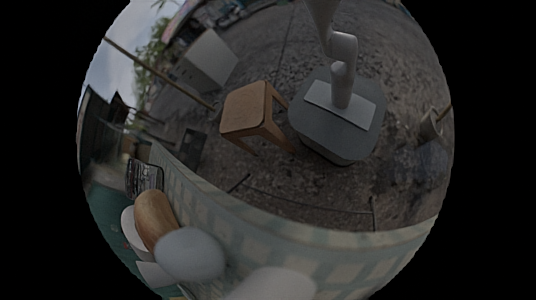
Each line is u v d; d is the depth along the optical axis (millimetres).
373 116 366
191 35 5824
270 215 97
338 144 422
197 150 1268
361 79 430
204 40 1081
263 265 56
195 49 1035
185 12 2760
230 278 58
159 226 70
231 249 73
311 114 520
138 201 77
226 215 88
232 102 613
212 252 56
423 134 263
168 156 217
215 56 1315
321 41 215
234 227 80
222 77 1521
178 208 130
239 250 70
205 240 64
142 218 61
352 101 426
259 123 478
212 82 1494
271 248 61
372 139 349
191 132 1515
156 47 6538
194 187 121
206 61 1229
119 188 1037
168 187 165
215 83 1495
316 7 110
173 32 3958
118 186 1050
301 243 55
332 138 442
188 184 129
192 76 1404
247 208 103
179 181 144
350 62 214
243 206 105
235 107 585
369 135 360
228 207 92
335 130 444
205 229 94
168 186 165
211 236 77
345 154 396
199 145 1396
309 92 548
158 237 58
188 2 2146
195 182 130
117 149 696
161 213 90
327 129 463
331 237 57
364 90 412
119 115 2340
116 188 922
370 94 391
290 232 68
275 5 2783
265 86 544
